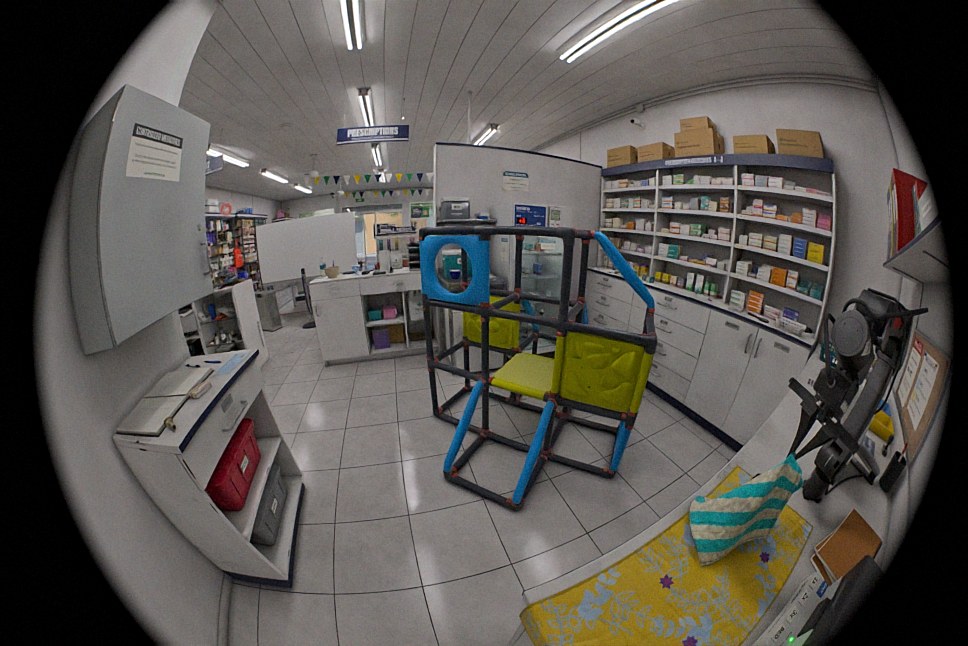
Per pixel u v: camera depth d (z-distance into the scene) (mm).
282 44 818
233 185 3669
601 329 1186
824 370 165
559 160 2724
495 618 697
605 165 2847
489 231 1297
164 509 337
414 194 8535
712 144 1376
